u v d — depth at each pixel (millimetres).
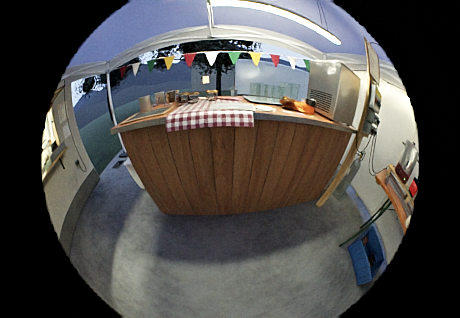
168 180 753
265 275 607
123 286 266
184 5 369
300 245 780
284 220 1020
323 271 493
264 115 503
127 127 446
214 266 685
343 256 522
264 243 849
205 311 331
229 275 625
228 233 938
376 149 684
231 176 777
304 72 2910
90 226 574
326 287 334
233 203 968
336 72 386
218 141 620
